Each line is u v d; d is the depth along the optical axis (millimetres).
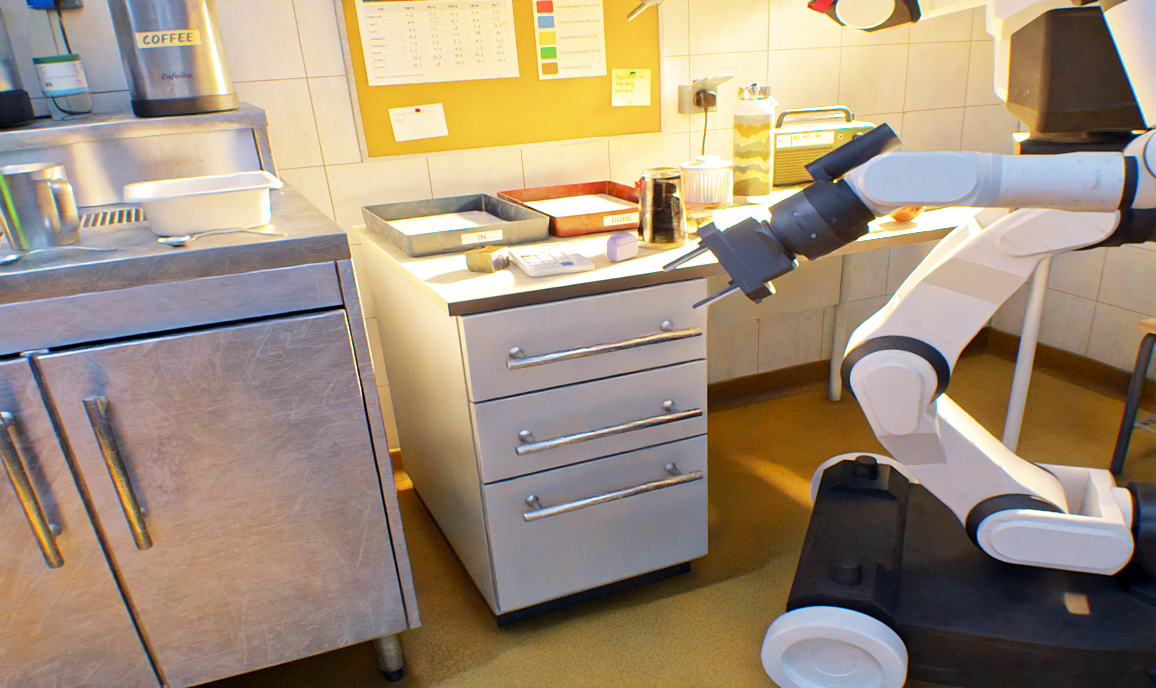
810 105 2119
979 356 2650
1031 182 859
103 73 1534
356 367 1114
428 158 1815
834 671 1294
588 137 1915
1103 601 1282
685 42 1932
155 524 1092
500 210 1739
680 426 1447
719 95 2015
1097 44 961
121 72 1545
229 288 1033
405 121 1751
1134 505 1279
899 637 1280
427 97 1751
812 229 925
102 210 1299
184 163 1362
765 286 969
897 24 1270
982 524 1304
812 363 2450
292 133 1696
